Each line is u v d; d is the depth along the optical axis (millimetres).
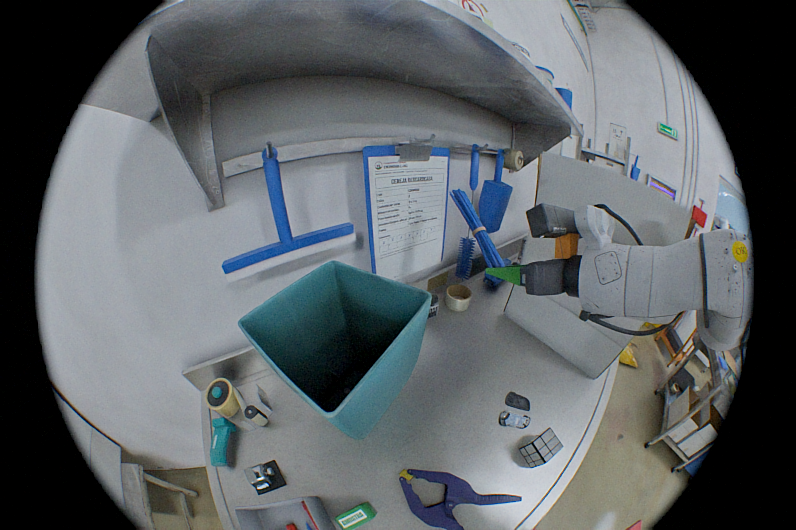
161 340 265
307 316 340
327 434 331
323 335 383
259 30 70
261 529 111
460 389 416
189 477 383
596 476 380
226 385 344
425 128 422
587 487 355
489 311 629
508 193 512
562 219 164
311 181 356
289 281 428
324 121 306
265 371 444
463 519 171
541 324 491
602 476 353
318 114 293
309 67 202
